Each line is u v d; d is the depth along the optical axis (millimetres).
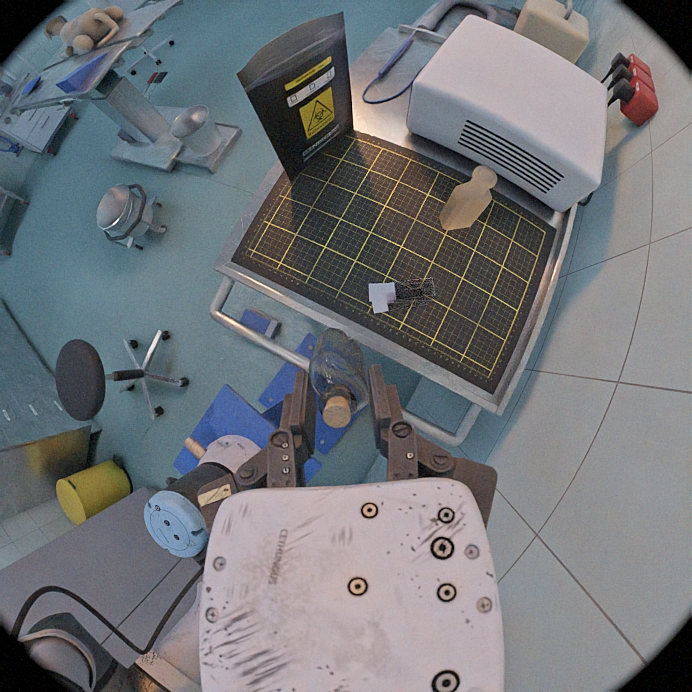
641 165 243
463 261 379
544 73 251
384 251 389
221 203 1322
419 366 367
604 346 272
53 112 1217
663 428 146
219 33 1375
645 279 223
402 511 84
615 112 315
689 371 135
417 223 385
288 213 402
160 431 1344
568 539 190
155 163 1294
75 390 797
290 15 1320
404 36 390
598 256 337
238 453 409
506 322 373
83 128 1491
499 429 443
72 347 802
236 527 82
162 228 1307
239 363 1302
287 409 144
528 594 187
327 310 399
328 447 1249
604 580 123
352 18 1274
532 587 189
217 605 59
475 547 71
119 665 103
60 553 577
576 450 249
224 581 66
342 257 395
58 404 1200
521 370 354
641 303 223
